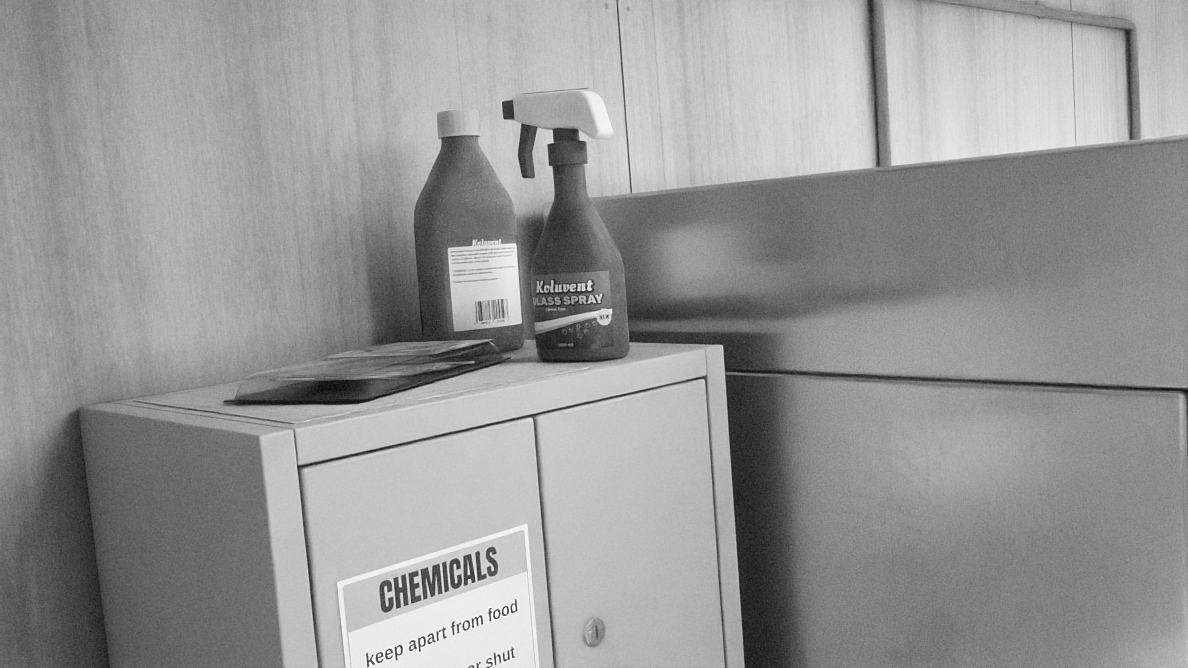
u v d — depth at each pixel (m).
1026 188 0.832
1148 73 2.425
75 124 0.912
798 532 1.018
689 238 1.068
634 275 1.125
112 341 0.934
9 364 0.880
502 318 1.062
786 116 1.556
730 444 1.063
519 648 0.840
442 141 1.056
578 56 1.289
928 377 0.909
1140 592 0.808
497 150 1.210
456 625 0.800
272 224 1.031
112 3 0.931
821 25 1.609
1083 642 0.842
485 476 0.817
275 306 1.034
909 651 0.950
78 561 0.918
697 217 1.058
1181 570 0.786
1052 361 0.833
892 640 0.961
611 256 0.941
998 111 1.971
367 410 0.767
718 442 0.995
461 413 0.802
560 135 0.947
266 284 1.028
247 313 1.016
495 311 1.056
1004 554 0.878
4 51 0.875
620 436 0.911
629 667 0.922
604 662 0.902
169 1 0.963
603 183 1.318
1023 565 0.868
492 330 1.055
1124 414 0.801
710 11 1.444
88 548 0.923
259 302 1.024
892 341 0.926
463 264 1.035
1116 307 0.796
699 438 0.978
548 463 0.859
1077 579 0.839
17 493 0.885
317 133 1.062
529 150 0.978
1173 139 0.757
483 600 0.816
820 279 0.969
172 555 0.811
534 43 1.243
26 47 0.886
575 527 0.879
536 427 0.853
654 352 0.979
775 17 1.536
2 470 0.878
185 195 0.975
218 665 0.778
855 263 0.943
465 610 0.805
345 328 1.085
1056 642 0.857
